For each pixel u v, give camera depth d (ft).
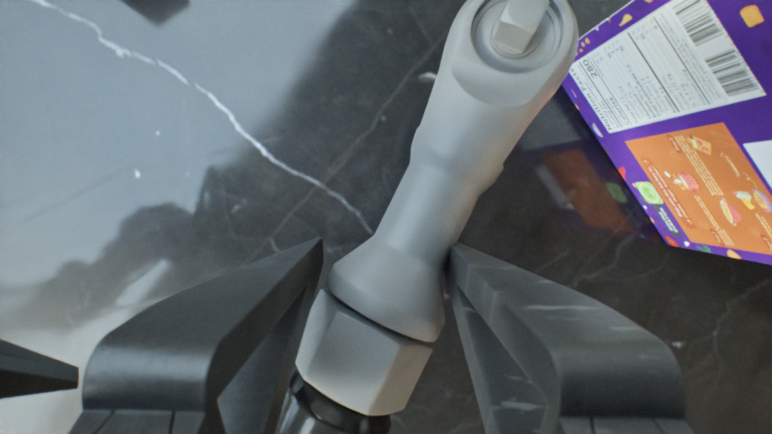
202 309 0.277
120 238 0.838
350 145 0.840
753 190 0.583
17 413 0.847
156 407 0.227
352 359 0.404
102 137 0.830
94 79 0.825
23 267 0.836
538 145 0.848
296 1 0.827
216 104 0.832
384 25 0.833
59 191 0.832
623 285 0.863
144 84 0.827
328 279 0.440
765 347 0.874
